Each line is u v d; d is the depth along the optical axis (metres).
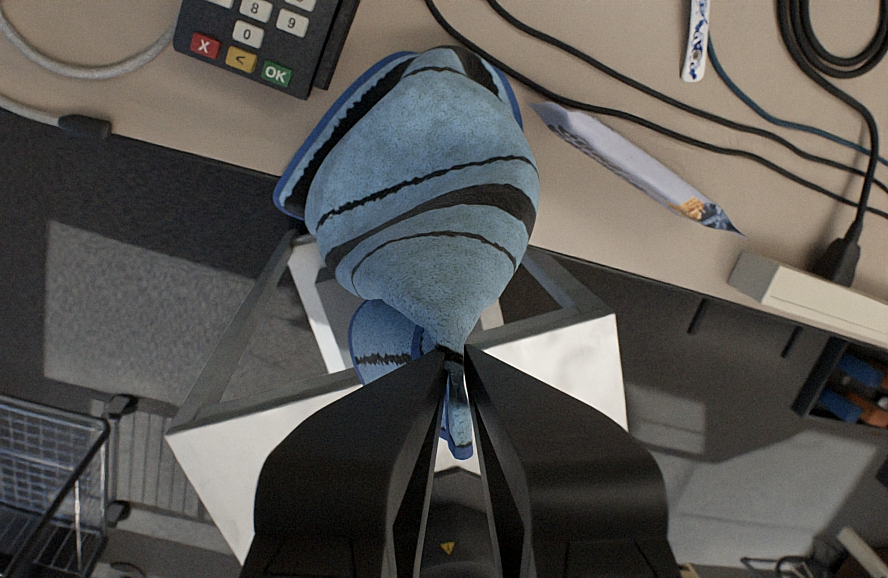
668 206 0.324
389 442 0.078
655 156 0.341
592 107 0.320
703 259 0.373
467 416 0.137
